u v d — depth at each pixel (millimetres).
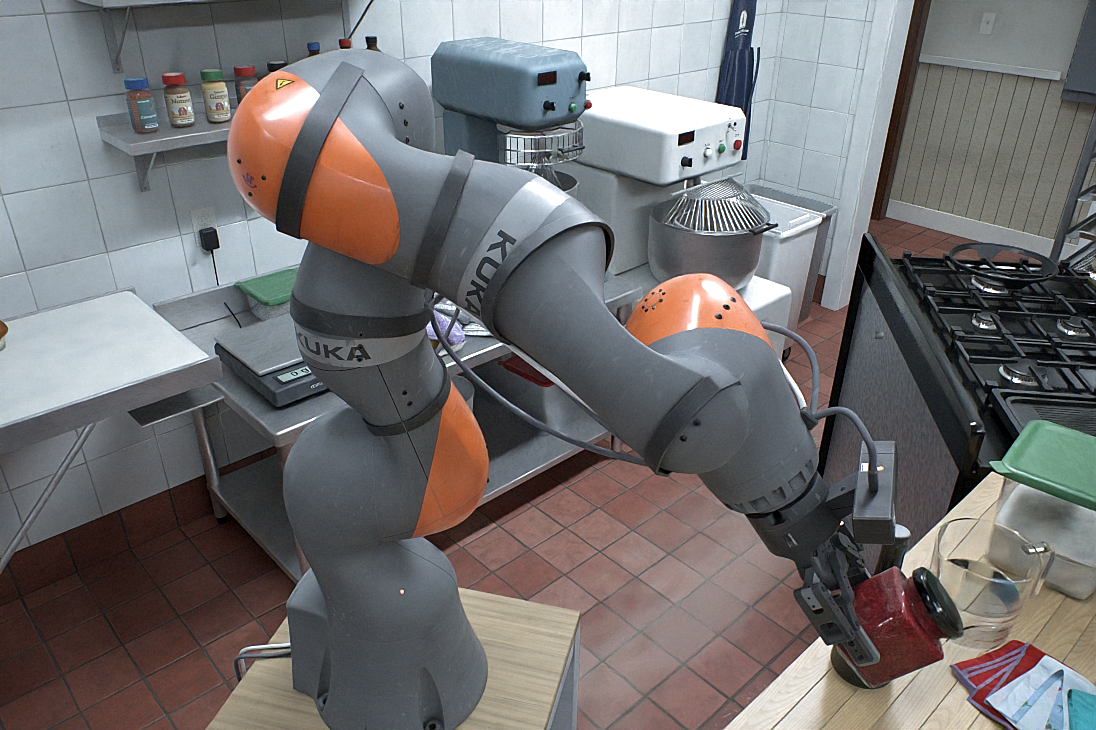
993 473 1570
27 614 2440
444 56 2584
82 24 2074
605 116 2920
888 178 5418
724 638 2389
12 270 2166
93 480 2520
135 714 2144
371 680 1064
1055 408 1753
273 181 676
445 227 682
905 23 3724
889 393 2212
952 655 1188
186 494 2755
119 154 2240
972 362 1926
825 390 3612
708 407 638
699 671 2283
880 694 1128
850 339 2670
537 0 3002
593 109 2966
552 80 2391
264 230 2604
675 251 2905
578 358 667
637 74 3493
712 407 638
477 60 2486
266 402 2145
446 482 952
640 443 673
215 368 1876
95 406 1722
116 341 1935
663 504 2916
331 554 983
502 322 714
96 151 2200
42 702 2174
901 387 2113
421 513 959
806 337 4050
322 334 823
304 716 1132
